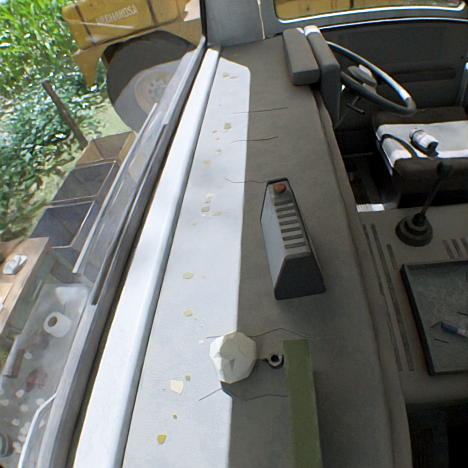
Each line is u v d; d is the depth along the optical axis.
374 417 0.304
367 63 1.138
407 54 1.219
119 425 0.347
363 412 0.310
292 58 0.877
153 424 0.353
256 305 0.431
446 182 1.055
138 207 0.567
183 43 2.772
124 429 0.352
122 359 0.401
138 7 2.426
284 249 0.352
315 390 0.339
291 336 0.389
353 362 0.349
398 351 0.788
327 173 0.579
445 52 1.176
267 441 0.314
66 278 2.435
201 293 0.466
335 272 0.435
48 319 1.891
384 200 1.399
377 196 1.491
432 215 1.053
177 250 0.538
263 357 0.380
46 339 1.866
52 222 2.466
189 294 0.470
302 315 0.405
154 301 0.475
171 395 0.373
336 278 0.429
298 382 0.264
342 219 0.496
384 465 0.269
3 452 1.338
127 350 0.409
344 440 0.296
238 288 0.456
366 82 0.968
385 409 0.307
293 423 0.242
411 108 0.927
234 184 0.623
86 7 2.419
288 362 0.278
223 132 0.772
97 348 0.417
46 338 1.877
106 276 0.458
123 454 0.340
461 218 1.012
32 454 1.402
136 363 0.403
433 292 0.857
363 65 1.148
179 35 2.588
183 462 0.317
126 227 0.524
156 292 0.484
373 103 0.862
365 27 1.158
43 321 2.020
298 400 0.253
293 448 0.229
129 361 0.398
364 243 0.490
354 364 0.347
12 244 1.790
